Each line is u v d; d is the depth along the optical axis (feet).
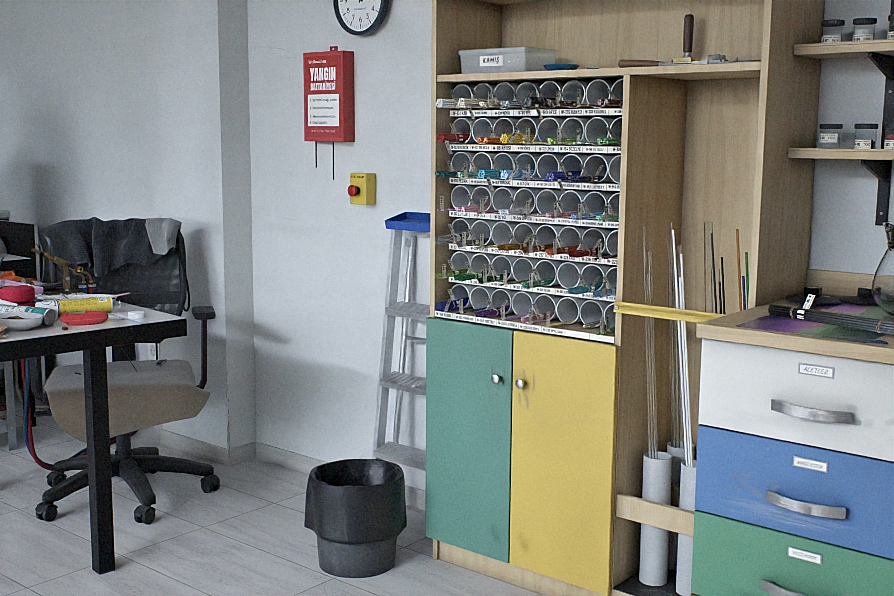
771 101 7.865
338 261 12.455
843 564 6.885
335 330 12.621
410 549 10.824
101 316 9.779
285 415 13.389
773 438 7.133
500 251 9.787
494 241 9.850
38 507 11.495
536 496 9.497
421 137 11.411
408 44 11.382
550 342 9.208
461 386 9.923
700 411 7.424
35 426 15.256
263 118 13.024
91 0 15.110
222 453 13.515
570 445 9.194
